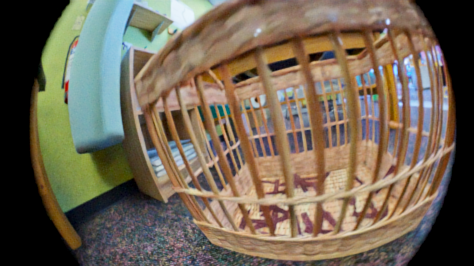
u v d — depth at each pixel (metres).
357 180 0.285
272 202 0.129
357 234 0.090
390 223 0.061
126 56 0.393
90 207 0.236
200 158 0.161
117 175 0.480
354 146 0.087
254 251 0.187
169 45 0.127
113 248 0.128
